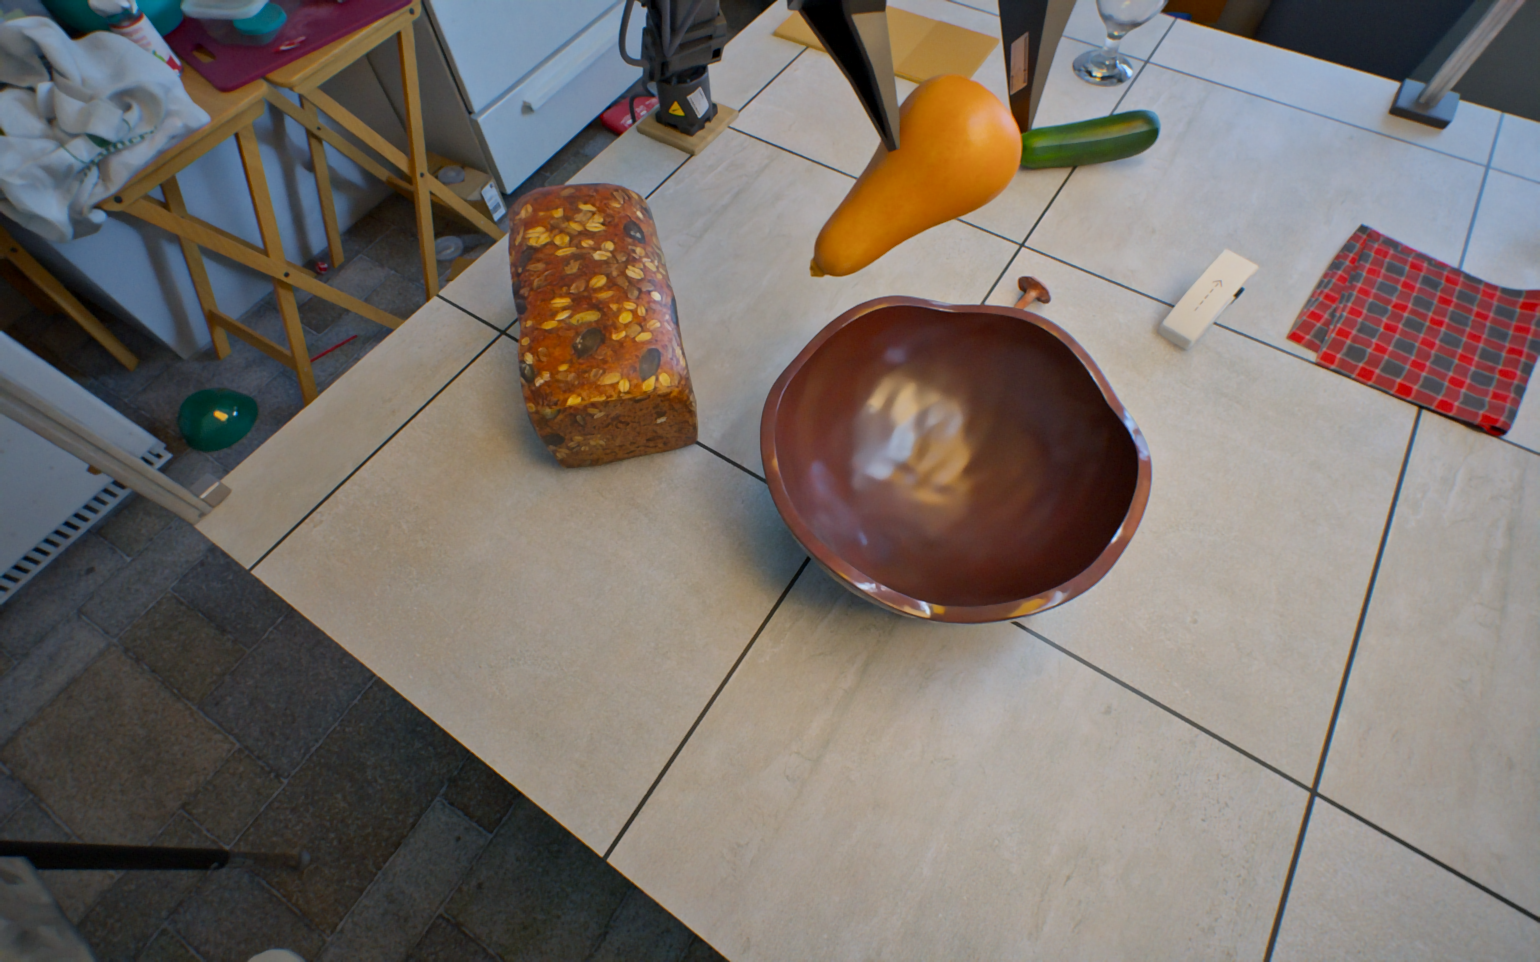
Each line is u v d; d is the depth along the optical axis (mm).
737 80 892
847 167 807
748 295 717
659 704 524
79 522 1502
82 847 835
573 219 596
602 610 560
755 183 798
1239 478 603
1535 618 539
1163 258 727
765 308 708
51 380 1301
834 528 535
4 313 1825
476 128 1825
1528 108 2032
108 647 1419
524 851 1225
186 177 1597
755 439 634
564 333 545
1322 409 634
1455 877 459
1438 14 1672
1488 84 2037
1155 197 771
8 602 1471
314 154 1732
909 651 539
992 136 331
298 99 1725
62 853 808
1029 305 701
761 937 453
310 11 1332
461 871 1213
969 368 588
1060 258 731
